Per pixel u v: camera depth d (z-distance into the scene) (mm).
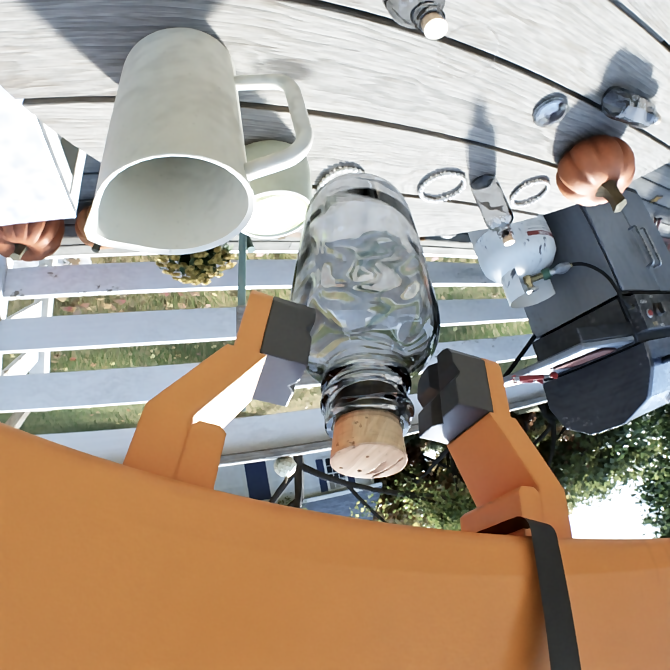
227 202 291
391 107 375
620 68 337
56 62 245
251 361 72
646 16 270
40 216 491
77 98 288
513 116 404
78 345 1403
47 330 1378
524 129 427
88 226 234
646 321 1148
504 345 2122
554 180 536
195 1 235
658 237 1550
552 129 430
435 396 95
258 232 428
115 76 276
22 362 1605
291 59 303
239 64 298
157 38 242
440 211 575
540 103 387
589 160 428
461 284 2199
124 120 214
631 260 1333
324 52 302
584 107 395
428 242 2143
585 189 458
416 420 1765
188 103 219
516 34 300
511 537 58
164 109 211
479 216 606
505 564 53
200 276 1365
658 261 1445
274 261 1838
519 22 287
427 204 553
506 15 280
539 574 51
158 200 293
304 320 83
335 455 74
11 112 330
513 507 71
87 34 233
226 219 287
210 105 229
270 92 333
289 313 83
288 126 377
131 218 272
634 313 1185
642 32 289
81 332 1425
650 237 1505
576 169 448
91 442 1293
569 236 1424
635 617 51
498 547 55
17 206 458
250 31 270
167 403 61
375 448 72
